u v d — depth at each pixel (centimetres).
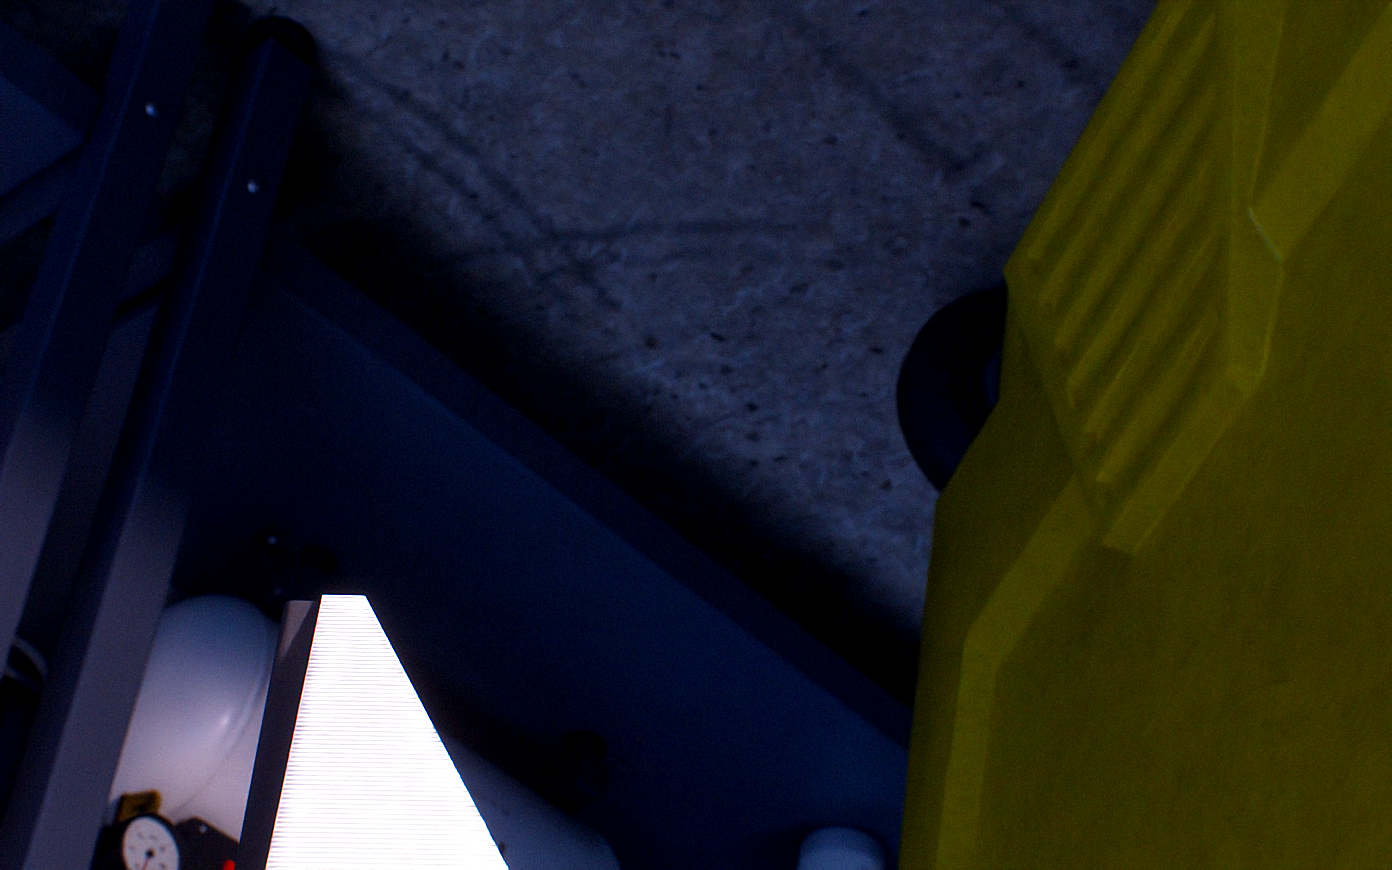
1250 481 132.6
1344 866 109.9
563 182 195.2
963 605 169.4
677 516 223.4
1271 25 140.3
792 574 227.7
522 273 203.0
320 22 186.0
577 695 213.5
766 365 207.9
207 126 194.8
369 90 190.3
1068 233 158.0
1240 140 138.1
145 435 164.5
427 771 13.6
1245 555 130.5
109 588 157.4
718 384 210.2
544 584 202.8
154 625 158.9
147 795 188.8
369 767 13.7
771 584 229.1
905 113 186.4
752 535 224.2
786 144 189.9
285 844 13.1
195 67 190.5
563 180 195.0
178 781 190.1
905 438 189.9
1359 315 124.9
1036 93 183.7
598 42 184.5
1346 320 126.3
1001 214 192.8
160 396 165.9
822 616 231.7
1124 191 152.8
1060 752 149.6
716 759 218.3
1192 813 127.8
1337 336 126.8
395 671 14.4
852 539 223.2
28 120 171.2
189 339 168.8
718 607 203.3
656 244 199.0
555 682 212.5
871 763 216.3
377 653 14.6
